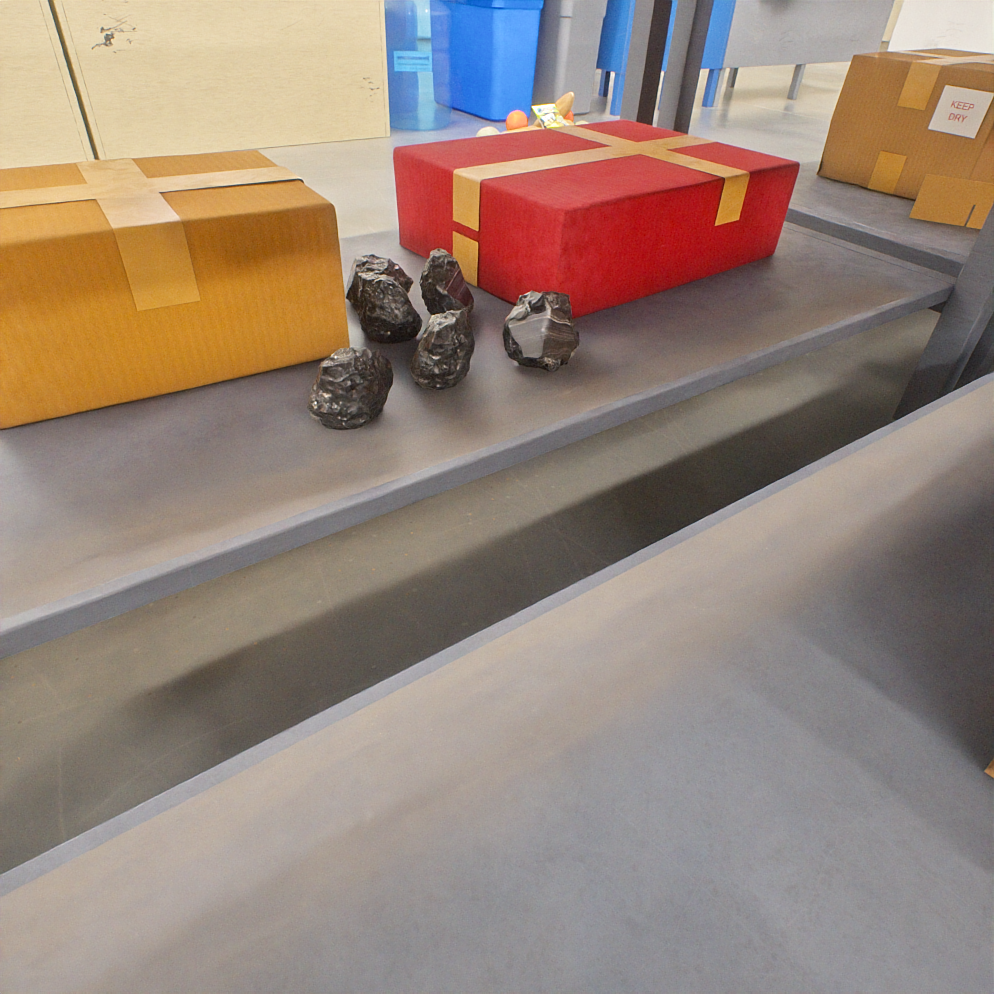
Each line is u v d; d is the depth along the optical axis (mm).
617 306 784
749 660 392
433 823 311
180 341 572
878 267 927
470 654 387
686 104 1252
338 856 298
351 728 347
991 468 557
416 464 527
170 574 428
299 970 264
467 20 2535
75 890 283
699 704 367
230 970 264
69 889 283
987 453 575
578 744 346
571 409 601
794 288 853
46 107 1794
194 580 441
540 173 767
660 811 320
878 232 1053
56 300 508
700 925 283
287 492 494
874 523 495
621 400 617
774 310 795
